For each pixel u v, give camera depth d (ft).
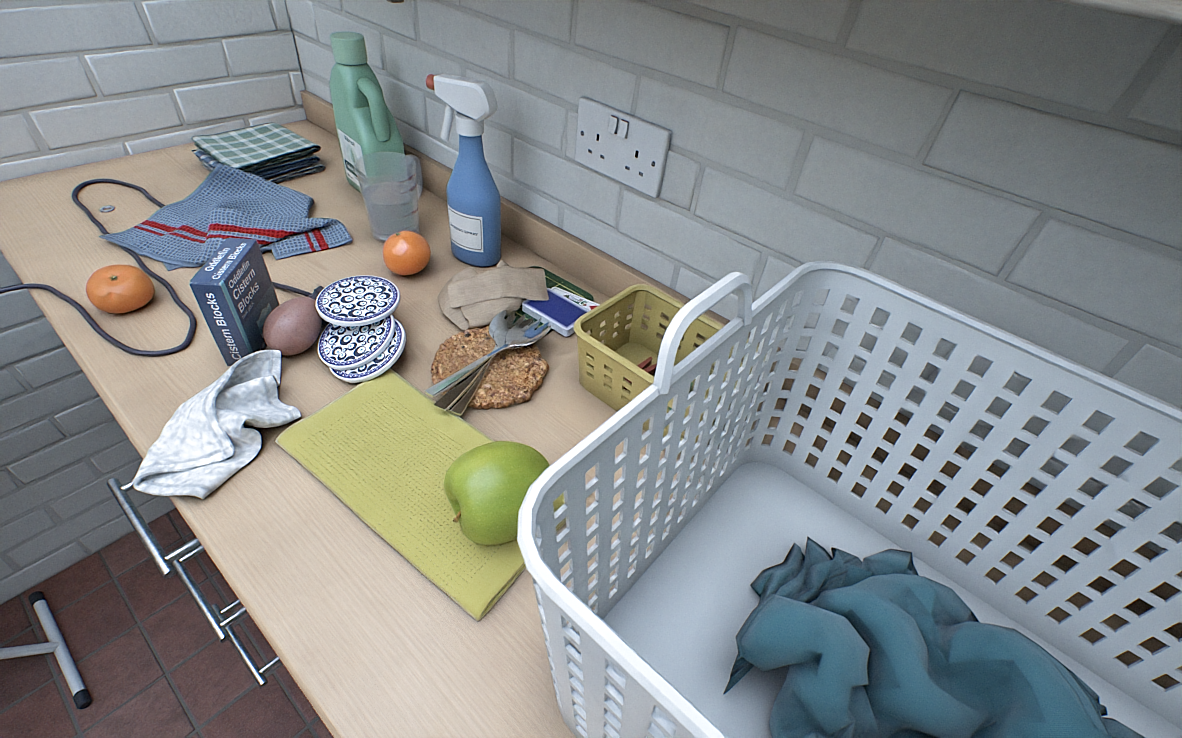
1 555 4.068
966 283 1.764
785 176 1.995
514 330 2.429
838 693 1.266
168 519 4.875
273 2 3.605
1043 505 1.551
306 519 1.767
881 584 1.564
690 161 2.217
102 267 2.348
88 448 4.137
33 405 3.738
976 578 1.761
